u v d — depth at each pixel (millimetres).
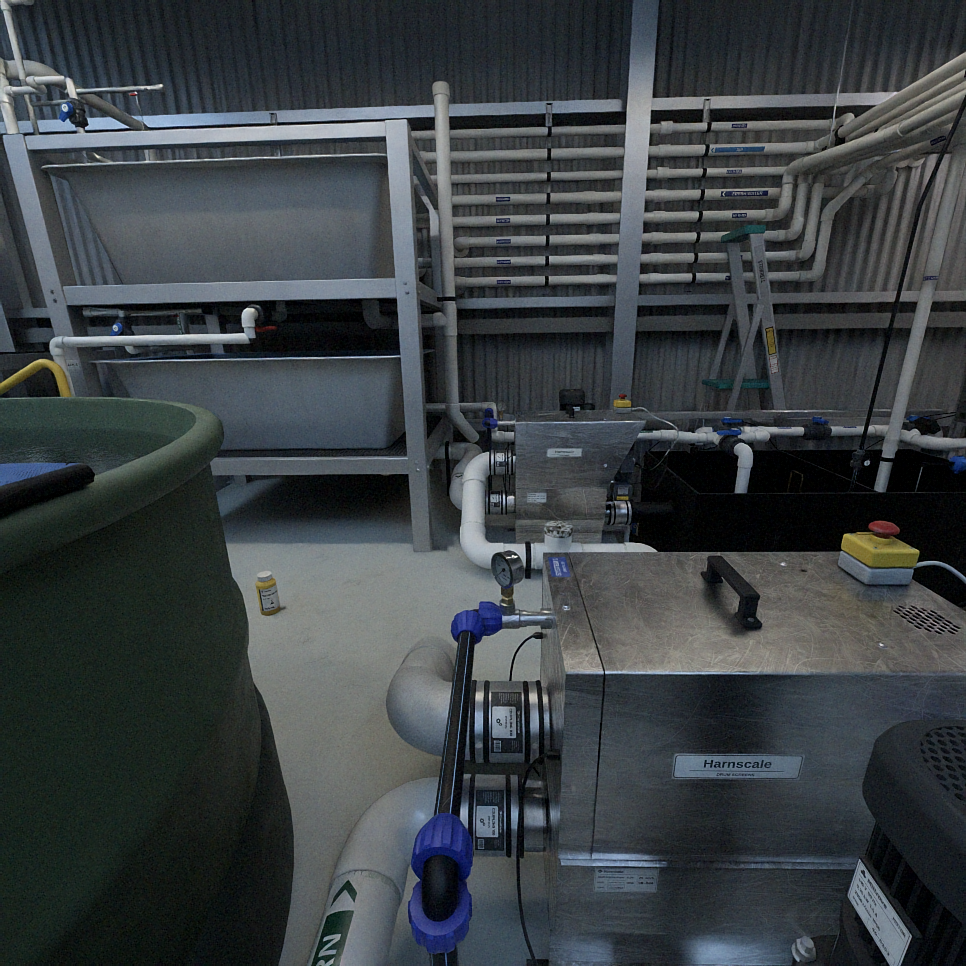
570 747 620
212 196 2090
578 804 649
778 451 2928
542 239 3203
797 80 3091
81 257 3566
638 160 3040
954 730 392
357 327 3494
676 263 3461
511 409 3791
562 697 628
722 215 3128
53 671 445
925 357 3603
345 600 2016
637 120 2975
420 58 3132
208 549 738
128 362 2231
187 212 2123
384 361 2263
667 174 3065
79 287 2116
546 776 870
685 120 3179
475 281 3294
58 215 2099
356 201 2086
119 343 2105
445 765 490
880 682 577
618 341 3375
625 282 3258
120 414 1155
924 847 342
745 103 3014
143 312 2279
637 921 727
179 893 611
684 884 700
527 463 2281
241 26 3091
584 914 726
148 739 559
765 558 866
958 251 3360
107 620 503
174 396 2376
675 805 645
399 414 2611
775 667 587
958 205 3275
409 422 2248
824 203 3313
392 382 2328
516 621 744
